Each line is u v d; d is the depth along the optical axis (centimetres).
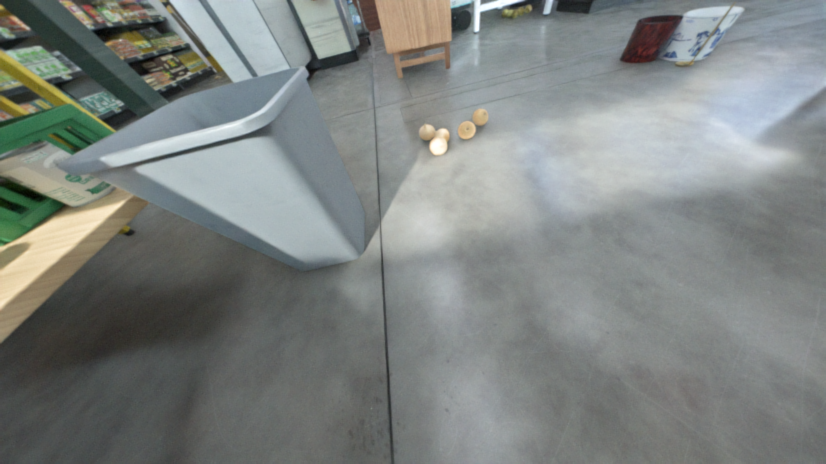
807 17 108.9
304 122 35.7
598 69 111.2
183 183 28.5
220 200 32.0
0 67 50.4
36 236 32.7
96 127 44.7
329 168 43.5
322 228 42.6
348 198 53.0
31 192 39.6
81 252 29.7
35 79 53.9
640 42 102.6
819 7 114.6
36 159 32.0
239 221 36.5
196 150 25.2
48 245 30.3
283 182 31.4
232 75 163.8
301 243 45.7
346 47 227.9
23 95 201.7
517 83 117.6
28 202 35.0
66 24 33.6
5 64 50.5
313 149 37.2
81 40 34.9
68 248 28.9
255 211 35.3
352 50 230.6
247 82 41.0
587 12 197.0
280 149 28.1
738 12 85.7
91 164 23.6
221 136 23.6
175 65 314.0
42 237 32.2
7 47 197.1
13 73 51.7
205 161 26.5
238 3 136.2
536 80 115.8
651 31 98.1
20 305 24.5
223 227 37.1
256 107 44.2
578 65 119.5
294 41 198.9
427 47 147.7
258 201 33.6
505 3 209.8
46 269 26.7
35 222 35.0
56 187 34.1
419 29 136.8
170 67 306.2
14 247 31.6
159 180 27.5
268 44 153.6
